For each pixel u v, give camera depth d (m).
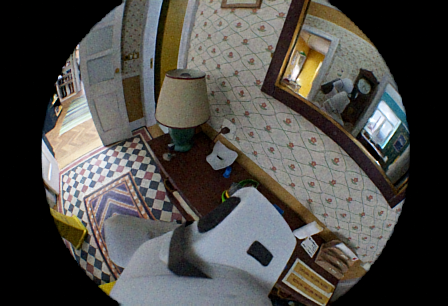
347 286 0.344
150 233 0.096
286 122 0.434
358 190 0.299
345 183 0.337
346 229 0.360
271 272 0.058
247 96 0.501
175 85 0.393
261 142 0.551
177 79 0.382
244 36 0.369
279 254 0.065
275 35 0.299
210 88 0.621
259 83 0.438
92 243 0.626
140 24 0.802
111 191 1.081
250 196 0.072
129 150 1.521
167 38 1.340
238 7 0.296
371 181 0.253
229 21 0.363
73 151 1.160
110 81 0.968
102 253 0.615
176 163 0.604
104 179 1.138
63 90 1.816
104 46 0.637
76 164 1.071
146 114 1.737
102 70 0.815
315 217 0.479
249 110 0.525
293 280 0.313
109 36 0.592
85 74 0.678
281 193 0.582
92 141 1.411
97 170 1.168
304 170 0.453
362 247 0.287
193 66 0.631
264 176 0.619
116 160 1.359
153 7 0.672
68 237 0.413
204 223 0.068
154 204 1.169
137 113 1.691
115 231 0.081
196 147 0.703
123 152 1.473
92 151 1.306
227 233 0.058
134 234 0.087
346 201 0.346
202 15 0.412
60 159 0.962
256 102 0.485
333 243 0.380
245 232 0.062
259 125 0.523
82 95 2.271
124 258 0.076
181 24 1.283
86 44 0.455
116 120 1.349
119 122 1.400
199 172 0.601
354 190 0.312
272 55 0.345
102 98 1.029
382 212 0.216
